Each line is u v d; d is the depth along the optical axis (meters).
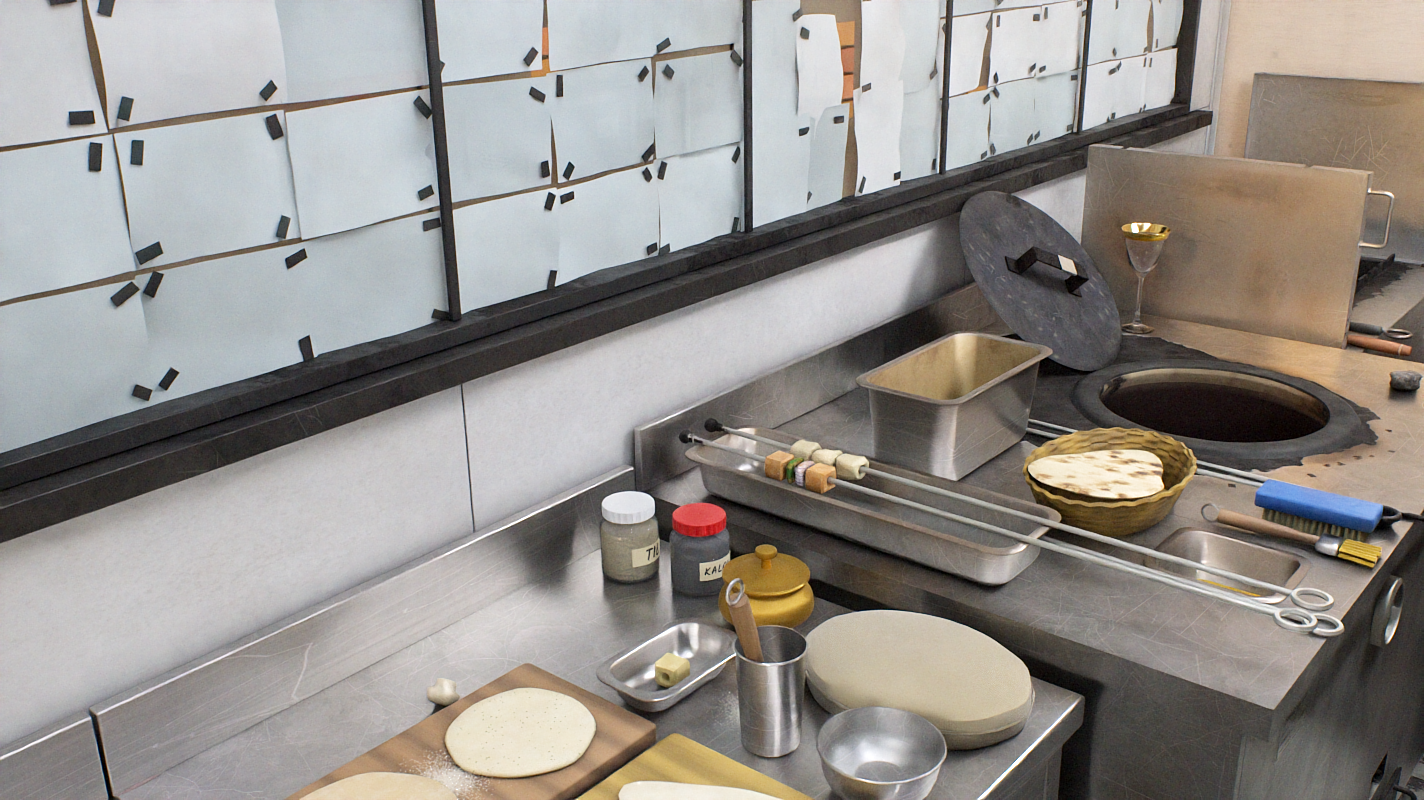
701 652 1.594
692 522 1.715
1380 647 1.980
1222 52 3.397
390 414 1.574
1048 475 1.795
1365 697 1.971
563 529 1.809
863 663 1.481
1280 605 1.597
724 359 2.059
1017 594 1.632
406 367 1.556
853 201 2.277
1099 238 2.792
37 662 1.300
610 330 1.785
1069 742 1.582
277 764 1.411
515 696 1.476
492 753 1.377
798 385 2.191
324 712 1.502
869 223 2.231
